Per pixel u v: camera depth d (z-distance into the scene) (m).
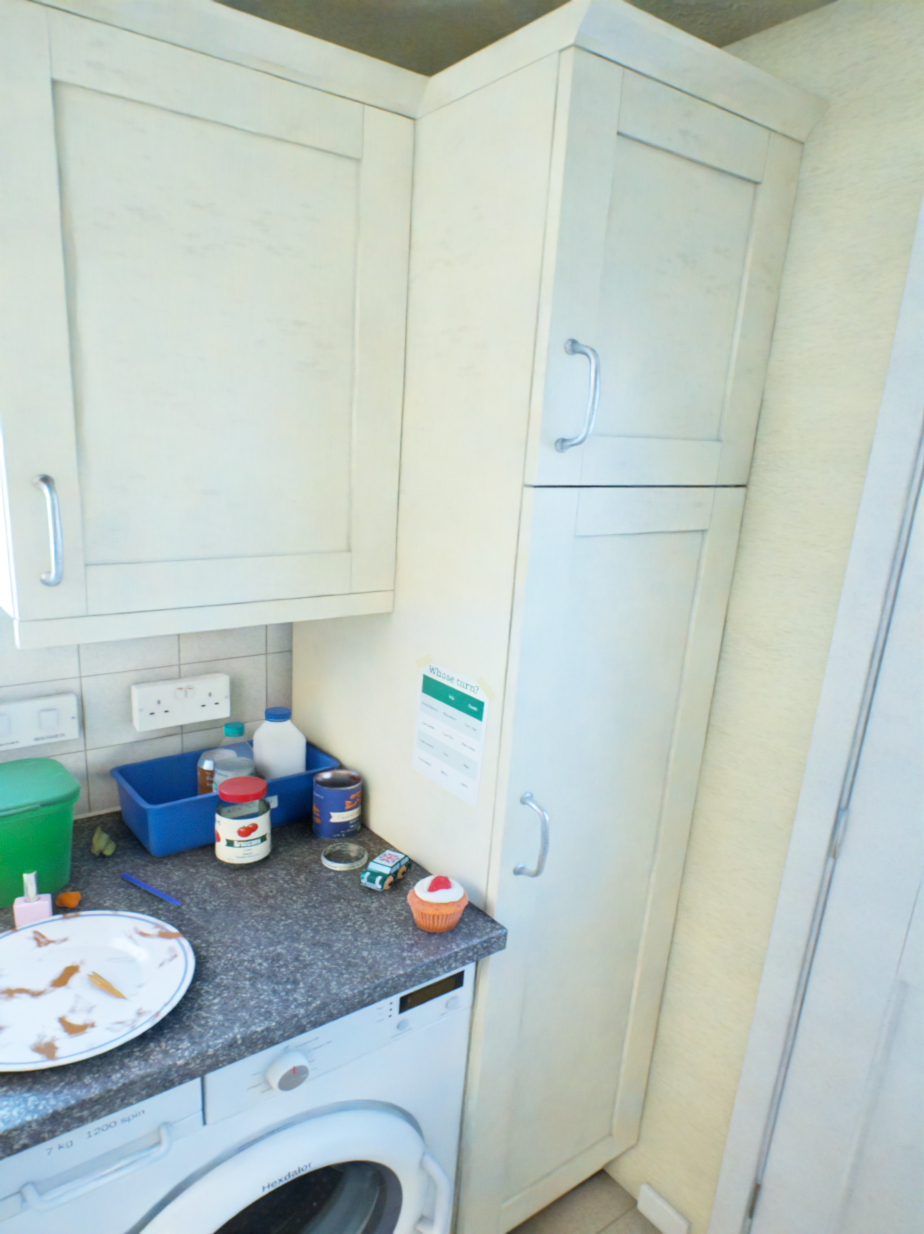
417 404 1.071
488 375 0.953
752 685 1.182
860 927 1.097
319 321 1.003
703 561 1.135
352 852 1.233
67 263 0.834
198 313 0.920
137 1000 0.886
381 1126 1.038
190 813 1.199
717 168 0.954
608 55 0.822
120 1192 0.873
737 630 1.191
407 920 1.063
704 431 1.073
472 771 1.072
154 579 0.962
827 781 1.094
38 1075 0.786
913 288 0.936
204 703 1.347
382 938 1.023
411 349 1.066
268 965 0.962
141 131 0.841
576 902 1.188
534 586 0.958
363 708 1.282
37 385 0.840
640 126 0.870
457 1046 1.137
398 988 0.963
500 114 0.885
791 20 1.022
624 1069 1.384
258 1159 0.938
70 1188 0.837
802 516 1.090
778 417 1.100
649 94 0.865
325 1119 1.003
